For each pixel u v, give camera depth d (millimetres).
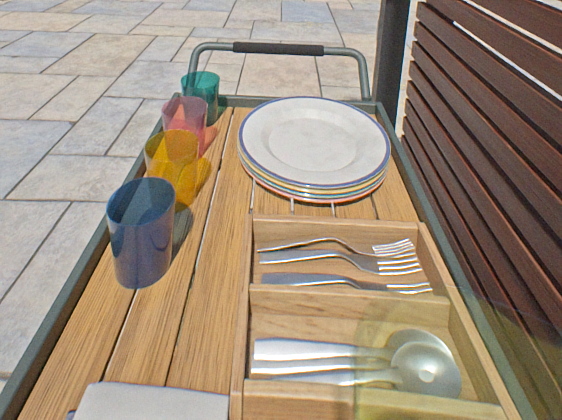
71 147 2020
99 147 2020
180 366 410
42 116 2292
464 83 765
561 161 515
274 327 434
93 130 2161
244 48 952
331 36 3682
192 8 4495
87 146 2028
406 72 2956
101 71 2867
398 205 611
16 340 1202
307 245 527
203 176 661
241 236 549
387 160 639
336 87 2695
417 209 598
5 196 1718
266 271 493
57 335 434
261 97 871
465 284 472
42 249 1468
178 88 2633
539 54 555
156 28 3800
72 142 2060
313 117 786
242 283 438
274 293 439
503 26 647
